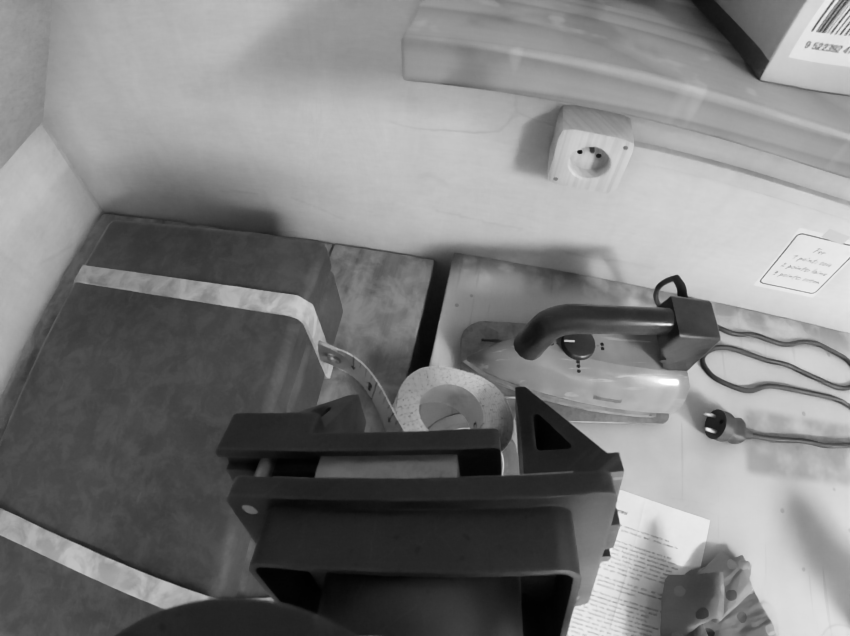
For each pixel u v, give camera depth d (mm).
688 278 587
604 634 415
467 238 623
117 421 396
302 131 518
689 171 435
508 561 103
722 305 607
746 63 146
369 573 106
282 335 441
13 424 390
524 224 577
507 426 181
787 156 142
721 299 605
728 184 444
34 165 561
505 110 443
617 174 430
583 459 148
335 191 596
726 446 509
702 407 535
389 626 96
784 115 130
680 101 139
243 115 509
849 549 436
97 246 502
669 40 150
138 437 389
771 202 445
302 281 472
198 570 335
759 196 444
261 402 408
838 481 477
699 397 541
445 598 102
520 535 108
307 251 490
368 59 422
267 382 418
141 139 568
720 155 418
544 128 451
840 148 132
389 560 107
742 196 451
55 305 640
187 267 482
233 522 359
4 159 499
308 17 390
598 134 398
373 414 559
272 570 122
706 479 491
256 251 491
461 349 566
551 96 152
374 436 137
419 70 154
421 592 102
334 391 573
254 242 497
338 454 135
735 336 583
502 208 562
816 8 114
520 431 163
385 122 486
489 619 101
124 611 314
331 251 686
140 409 403
